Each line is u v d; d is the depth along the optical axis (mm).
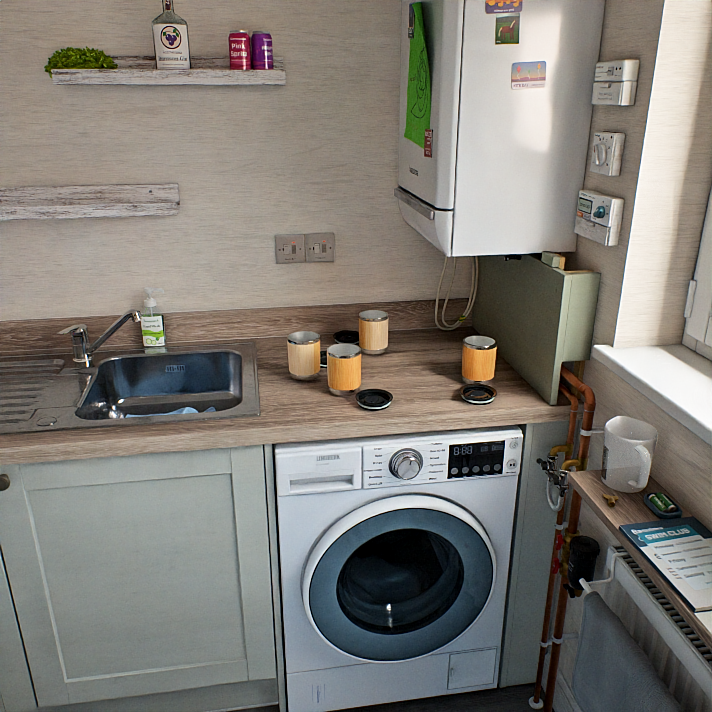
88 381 1772
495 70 1442
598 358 1482
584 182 1567
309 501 1604
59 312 1953
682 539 1160
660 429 1328
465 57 1423
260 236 1967
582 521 1678
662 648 1202
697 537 1165
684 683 1144
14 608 1600
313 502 1607
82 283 1933
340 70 1839
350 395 1660
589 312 1544
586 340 1569
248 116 1843
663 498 1261
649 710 1116
